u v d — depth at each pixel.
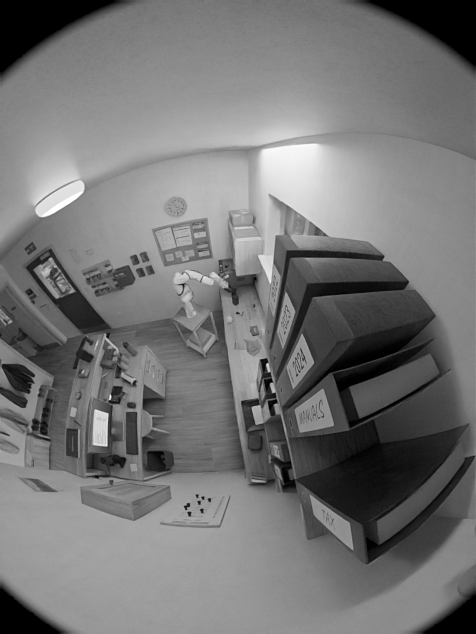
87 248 1.624
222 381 2.382
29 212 0.295
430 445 0.148
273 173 0.829
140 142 0.296
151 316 2.981
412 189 0.166
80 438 0.915
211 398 2.237
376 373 0.281
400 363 0.281
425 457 0.127
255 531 0.354
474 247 0.088
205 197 1.578
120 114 0.088
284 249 0.296
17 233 0.455
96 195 1.150
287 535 0.294
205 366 2.523
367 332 0.178
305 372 0.270
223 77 0.060
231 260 2.230
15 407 1.096
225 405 2.178
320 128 0.256
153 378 1.929
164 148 0.524
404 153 0.129
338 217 0.449
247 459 1.080
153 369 1.980
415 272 0.241
